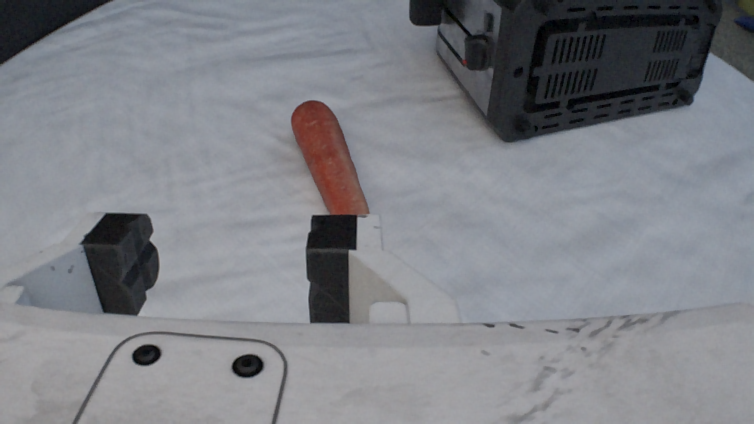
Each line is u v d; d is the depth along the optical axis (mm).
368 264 89
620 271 363
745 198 411
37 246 379
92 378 51
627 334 59
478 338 60
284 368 54
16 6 557
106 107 497
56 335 56
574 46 386
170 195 415
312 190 417
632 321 62
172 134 465
